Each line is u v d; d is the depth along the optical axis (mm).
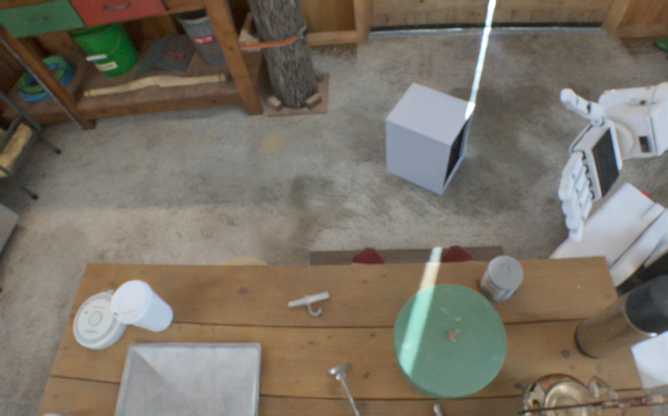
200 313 818
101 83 2227
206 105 2134
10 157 1912
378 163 1925
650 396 384
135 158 2127
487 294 759
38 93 2284
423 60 2317
